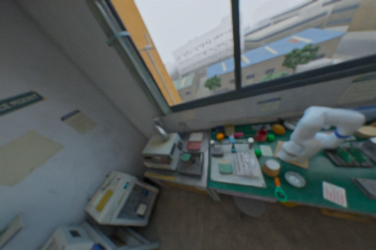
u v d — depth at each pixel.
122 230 1.244
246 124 1.133
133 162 1.717
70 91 1.078
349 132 0.392
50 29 0.908
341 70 0.640
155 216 1.391
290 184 0.607
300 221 0.865
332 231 0.760
